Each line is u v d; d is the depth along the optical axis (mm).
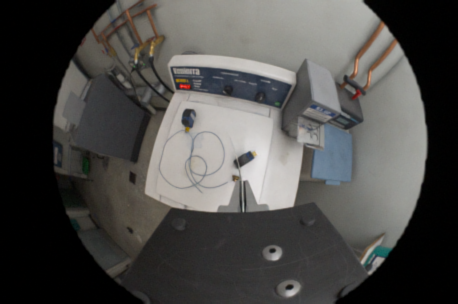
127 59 531
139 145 1354
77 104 246
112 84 634
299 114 401
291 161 535
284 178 516
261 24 353
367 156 421
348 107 421
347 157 520
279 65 574
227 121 541
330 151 521
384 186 240
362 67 313
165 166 480
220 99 586
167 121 547
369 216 263
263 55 535
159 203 1240
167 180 466
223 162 500
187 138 514
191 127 515
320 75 337
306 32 321
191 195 460
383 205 199
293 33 353
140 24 269
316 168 497
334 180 491
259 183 488
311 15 223
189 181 473
